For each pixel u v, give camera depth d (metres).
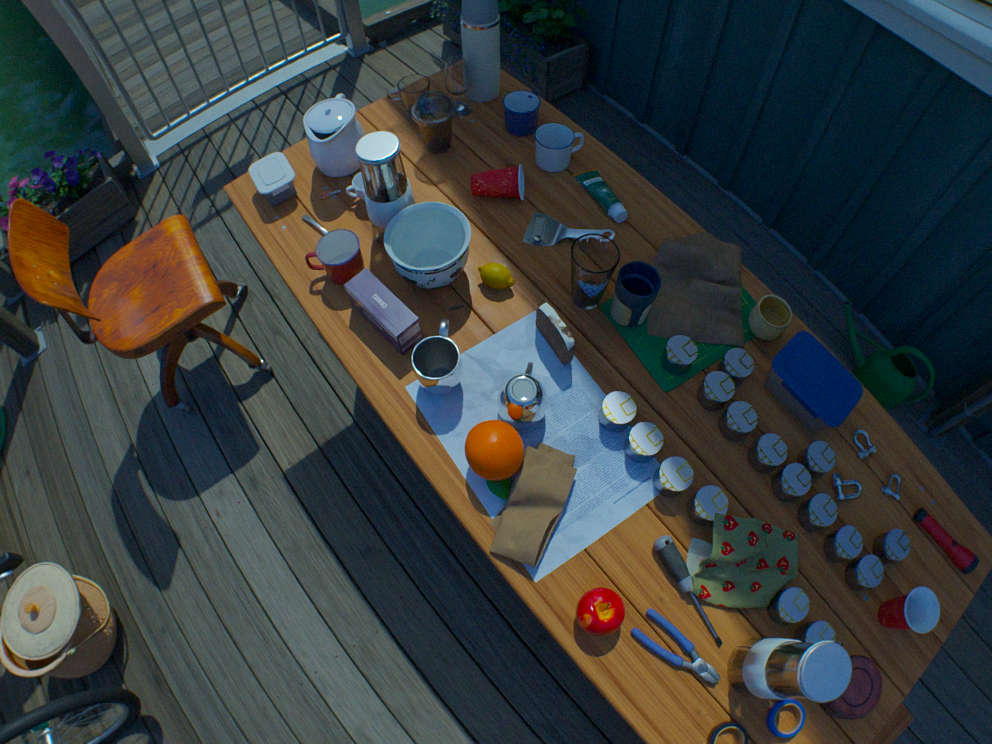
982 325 1.545
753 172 2.102
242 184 1.295
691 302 1.142
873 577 0.859
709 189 2.281
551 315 1.032
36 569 1.332
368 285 1.074
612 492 0.985
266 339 1.973
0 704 1.402
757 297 1.157
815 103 1.656
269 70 2.463
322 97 2.538
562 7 2.213
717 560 0.886
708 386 1.016
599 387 1.068
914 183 1.507
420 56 2.666
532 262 1.187
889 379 1.736
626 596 0.911
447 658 1.540
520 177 1.261
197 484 1.745
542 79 2.325
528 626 1.580
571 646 0.875
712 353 1.096
